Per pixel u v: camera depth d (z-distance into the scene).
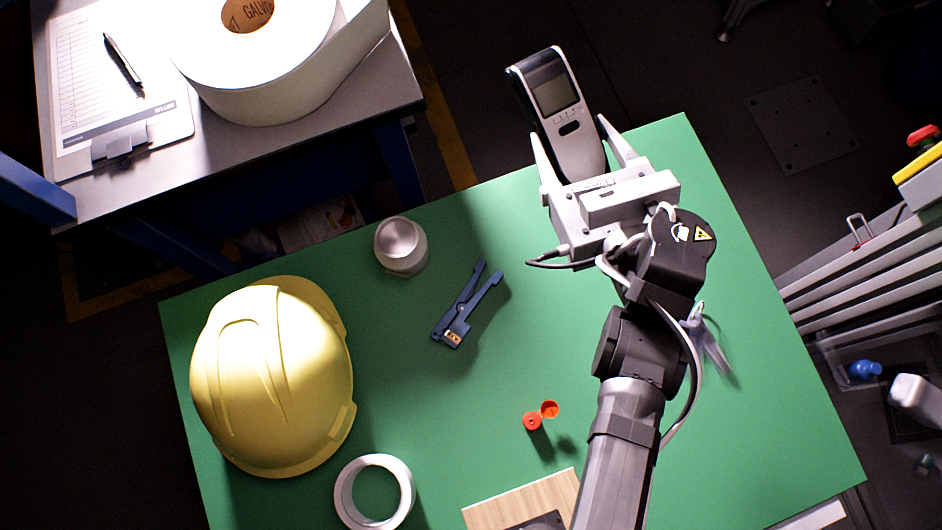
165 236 1.030
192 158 0.856
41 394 1.678
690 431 0.811
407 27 1.967
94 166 0.859
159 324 1.721
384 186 1.807
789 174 1.748
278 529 0.802
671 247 0.493
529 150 1.816
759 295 0.860
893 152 1.755
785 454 0.795
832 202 1.720
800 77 1.844
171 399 1.656
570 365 0.846
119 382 1.677
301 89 0.810
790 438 0.800
